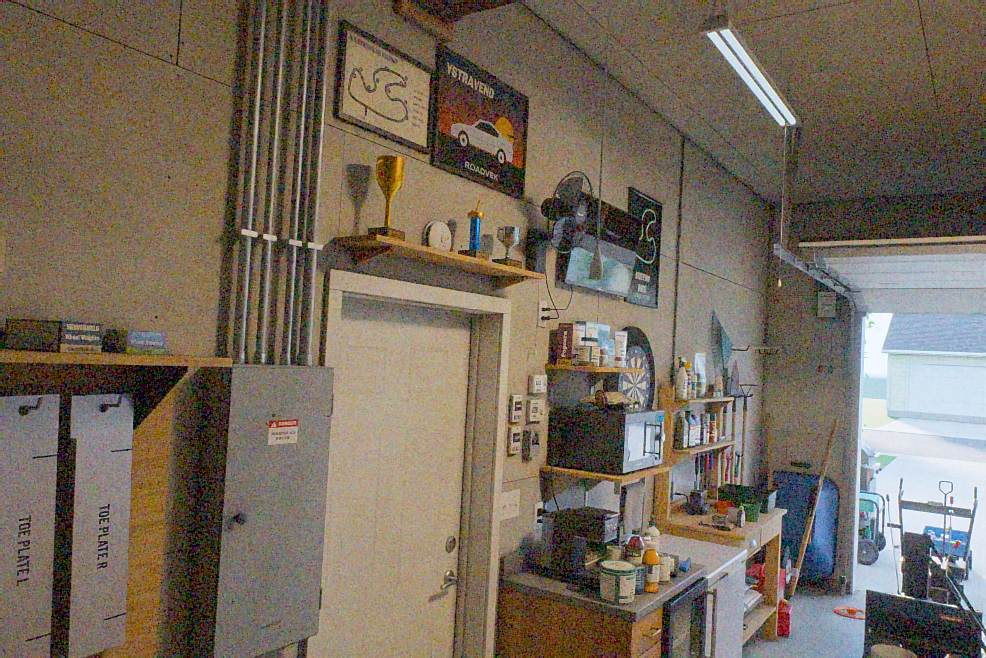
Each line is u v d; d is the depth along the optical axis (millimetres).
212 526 1871
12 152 1533
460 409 3086
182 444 1874
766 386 6697
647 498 4475
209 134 1916
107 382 1689
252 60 1980
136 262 1761
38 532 1543
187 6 1855
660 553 3198
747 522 4603
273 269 2098
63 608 1591
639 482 3499
